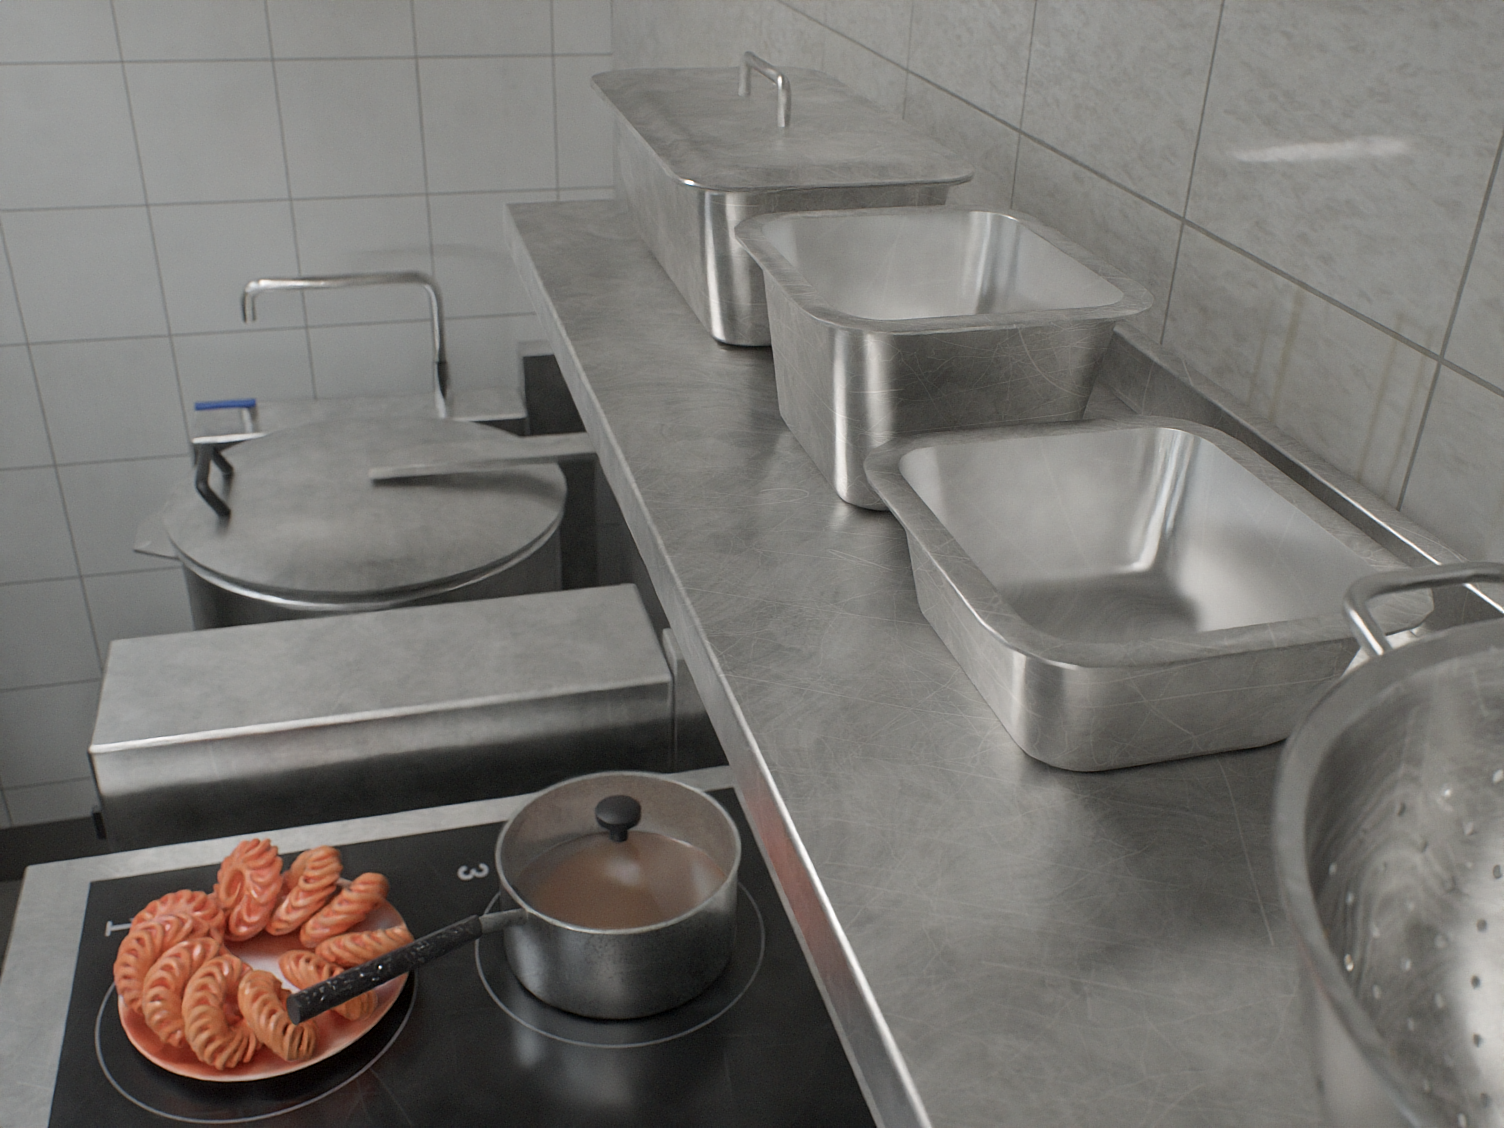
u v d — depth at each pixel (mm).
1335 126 625
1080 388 647
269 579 1627
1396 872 350
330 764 1414
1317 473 636
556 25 2135
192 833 1409
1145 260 785
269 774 1401
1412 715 340
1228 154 702
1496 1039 355
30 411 2200
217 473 1823
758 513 660
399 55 2096
